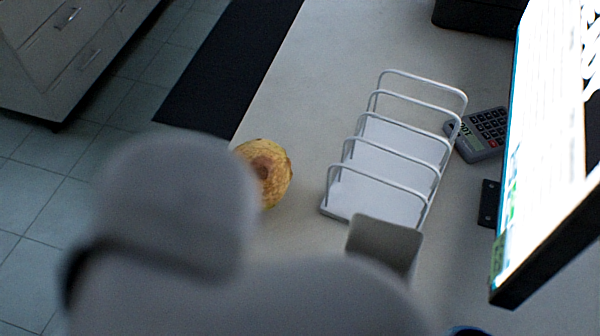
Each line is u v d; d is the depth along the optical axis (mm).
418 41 1078
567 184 408
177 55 2425
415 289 741
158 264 169
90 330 144
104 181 197
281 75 1022
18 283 1727
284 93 991
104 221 175
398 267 652
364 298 175
